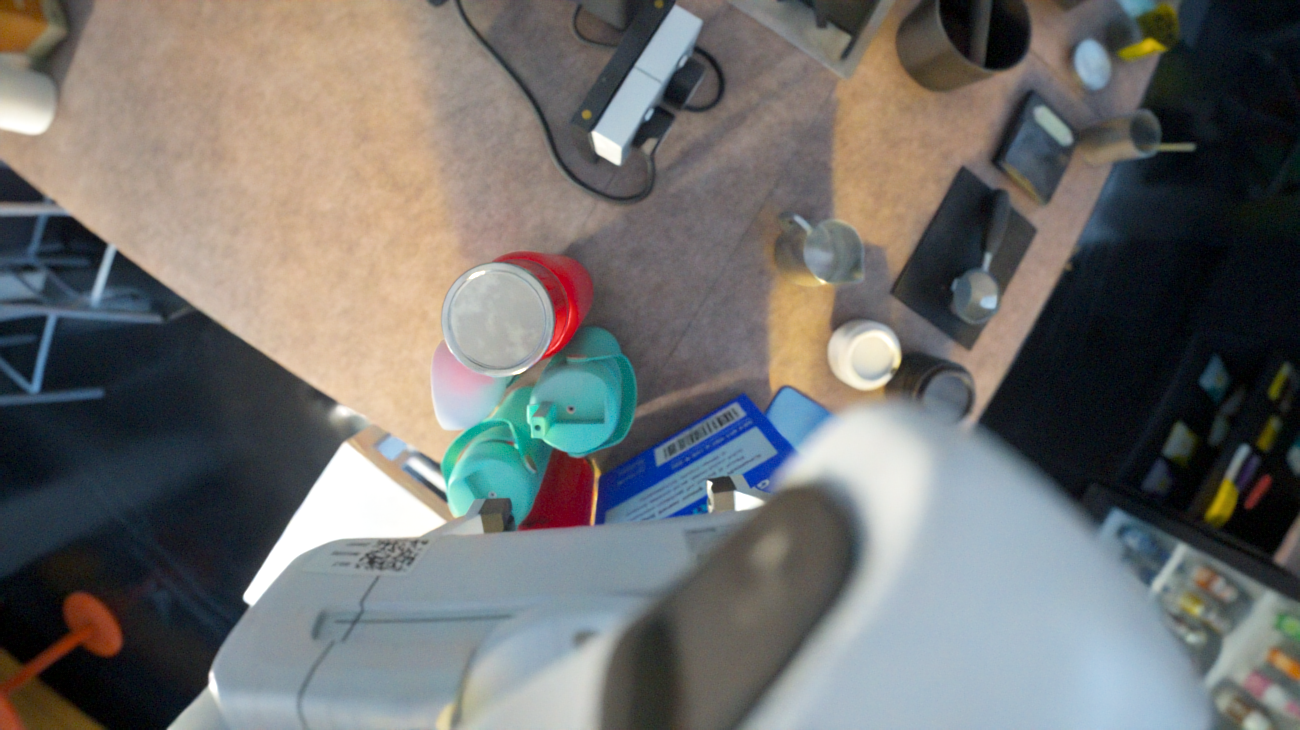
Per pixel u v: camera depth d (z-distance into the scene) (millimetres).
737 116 596
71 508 1561
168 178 576
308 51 563
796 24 623
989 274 579
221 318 607
